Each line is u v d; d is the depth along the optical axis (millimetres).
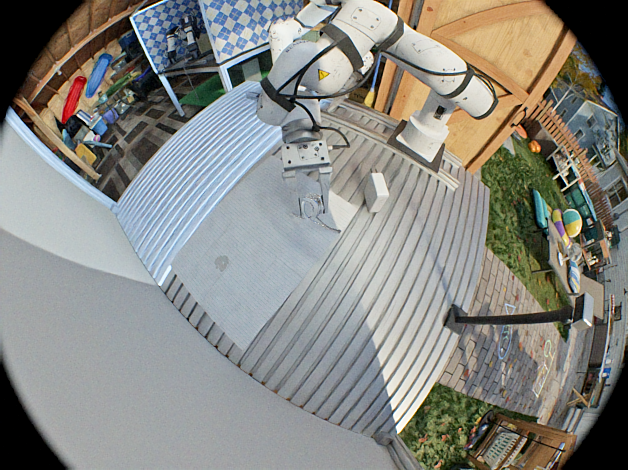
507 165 1584
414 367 331
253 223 437
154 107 2030
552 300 986
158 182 494
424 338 351
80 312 106
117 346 133
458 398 828
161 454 57
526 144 1927
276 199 457
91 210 298
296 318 372
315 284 395
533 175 1607
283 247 419
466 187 482
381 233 429
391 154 510
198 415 144
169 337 253
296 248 418
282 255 413
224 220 440
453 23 338
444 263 417
